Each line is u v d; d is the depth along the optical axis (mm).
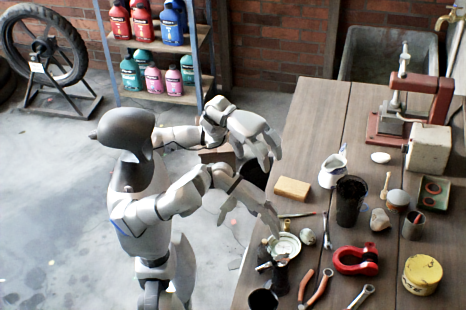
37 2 3499
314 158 1812
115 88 3290
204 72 3543
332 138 1881
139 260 1636
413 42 2935
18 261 2599
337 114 1974
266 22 3170
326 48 3113
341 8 2994
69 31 3017
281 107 3378
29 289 2481
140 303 1609
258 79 3470
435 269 1404
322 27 3099
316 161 1801
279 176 1757
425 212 1623
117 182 1363
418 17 2913
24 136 3273
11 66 3837
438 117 1771
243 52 3355
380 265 1493
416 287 1398
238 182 1305
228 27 3205
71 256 2608
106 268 2549
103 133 1262
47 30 3082
